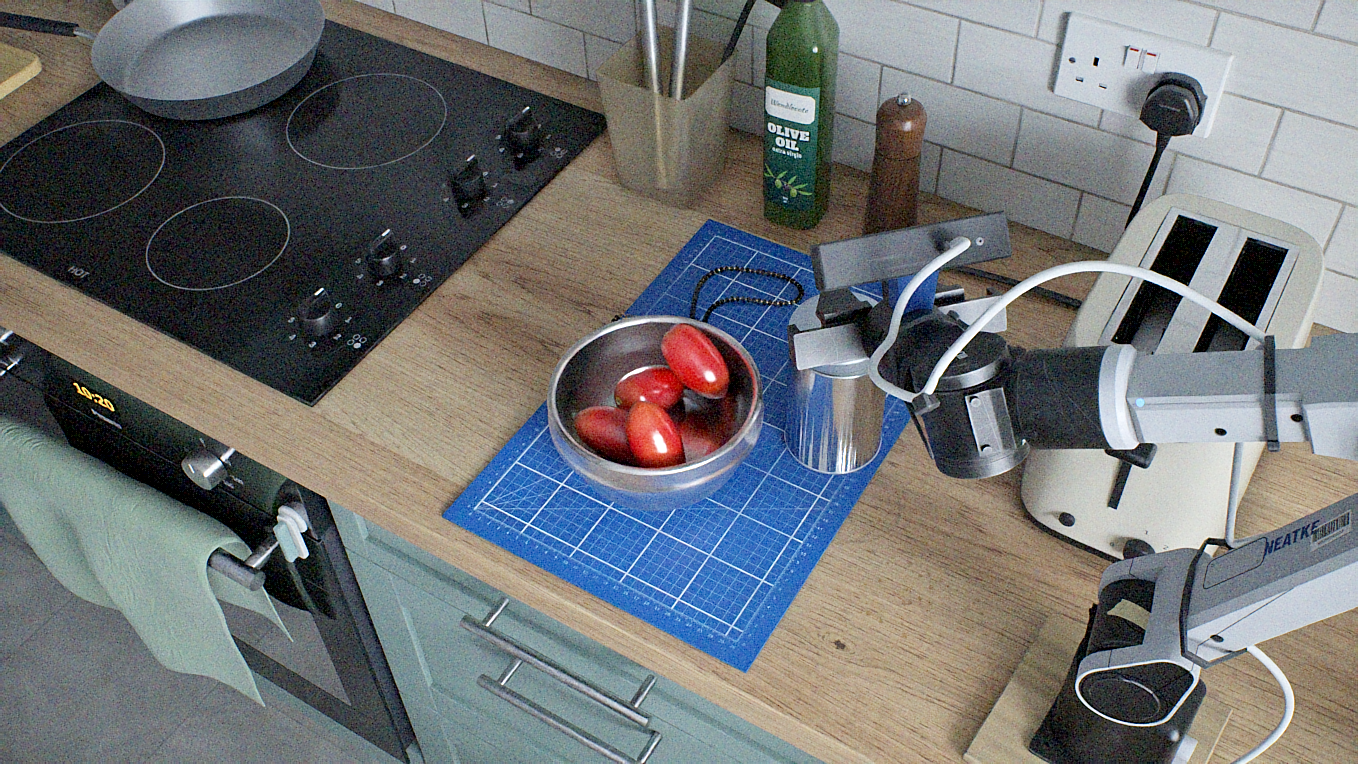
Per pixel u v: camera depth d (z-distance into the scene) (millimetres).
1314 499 1111
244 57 1608
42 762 1976
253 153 1481
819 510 1116
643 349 1165
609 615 1055
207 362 1265
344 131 1504
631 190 1424
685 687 1049
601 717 1286
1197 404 683
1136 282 1023
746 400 1118
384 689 1552
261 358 1258
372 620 1435
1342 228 1175
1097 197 1293
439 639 1385
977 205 1380
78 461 1410
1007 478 1137
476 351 1264
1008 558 1080
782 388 1213
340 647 1485
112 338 1292
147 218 1408
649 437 1041
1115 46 1168
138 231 1394
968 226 829
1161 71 1160
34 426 1473
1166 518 1002
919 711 988
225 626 1419
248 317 1298
